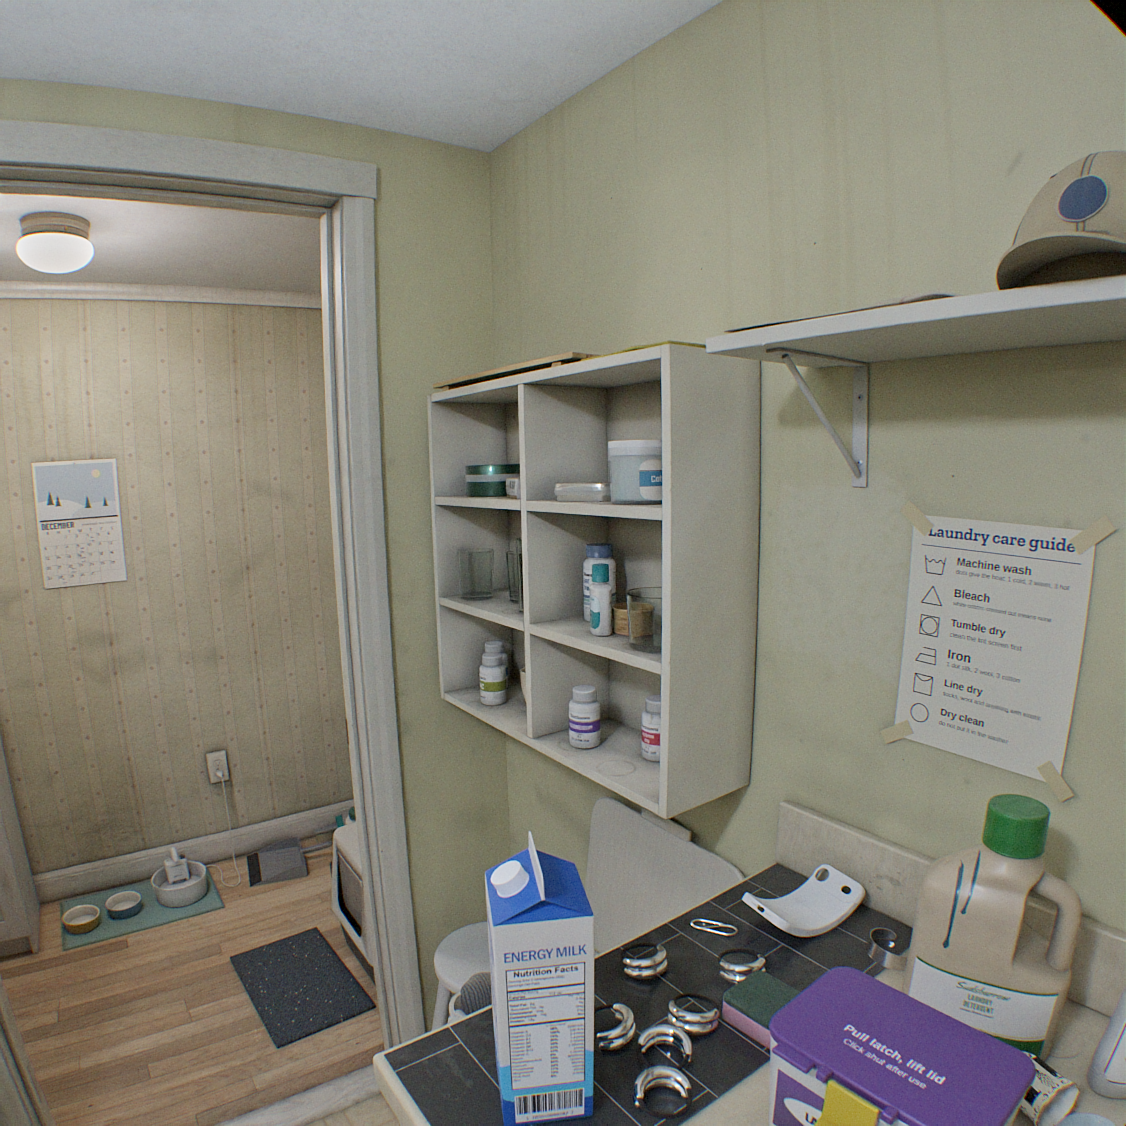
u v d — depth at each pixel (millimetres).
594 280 1228
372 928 1590
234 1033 1772
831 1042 515
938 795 809
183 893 2345
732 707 1010
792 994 690
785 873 975
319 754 2890
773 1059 540
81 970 1975
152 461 2399
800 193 868
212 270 2202
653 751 1115
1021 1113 533
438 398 1376
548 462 1180
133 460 2362
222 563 2585
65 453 2231
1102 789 649
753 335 719
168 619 2495
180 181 1130
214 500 2540
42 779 2292
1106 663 640
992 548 728
